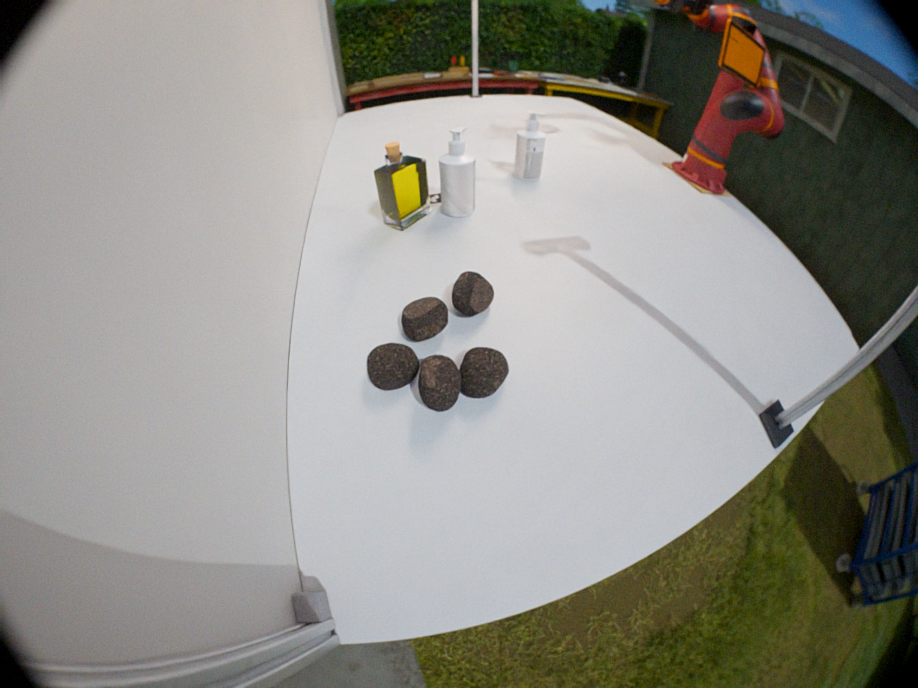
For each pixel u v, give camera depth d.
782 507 0.818
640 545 0.244
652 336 0.390
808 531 0.692
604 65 2.722
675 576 0.777
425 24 2.101
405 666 0.660
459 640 0.728
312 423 0.330
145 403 0.123
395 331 0.402
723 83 0.447
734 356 0.366
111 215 0.095
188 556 0.115
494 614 0.219
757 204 2.078
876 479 0.644
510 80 2.296
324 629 0.186
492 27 2.242
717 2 1.152
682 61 2.039
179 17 0.083
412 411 0.339
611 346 0.382
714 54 1.577
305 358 0.381
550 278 0.453
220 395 0.212
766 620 0.520
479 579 0.240
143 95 0.091
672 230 0.549
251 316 0.296
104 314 0.095
